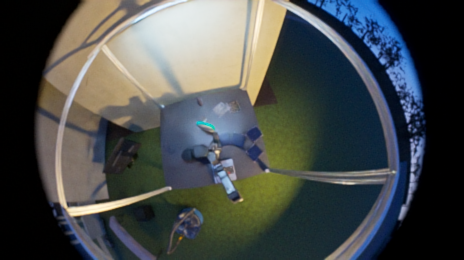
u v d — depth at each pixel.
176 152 1.051
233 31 0.634
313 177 0.376
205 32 0.602
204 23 0.527
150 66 0.723
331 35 0.146
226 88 1.353
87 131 1.172
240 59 0.936
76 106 0.777
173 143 1.078
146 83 0.884
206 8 0.416
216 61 0.910
